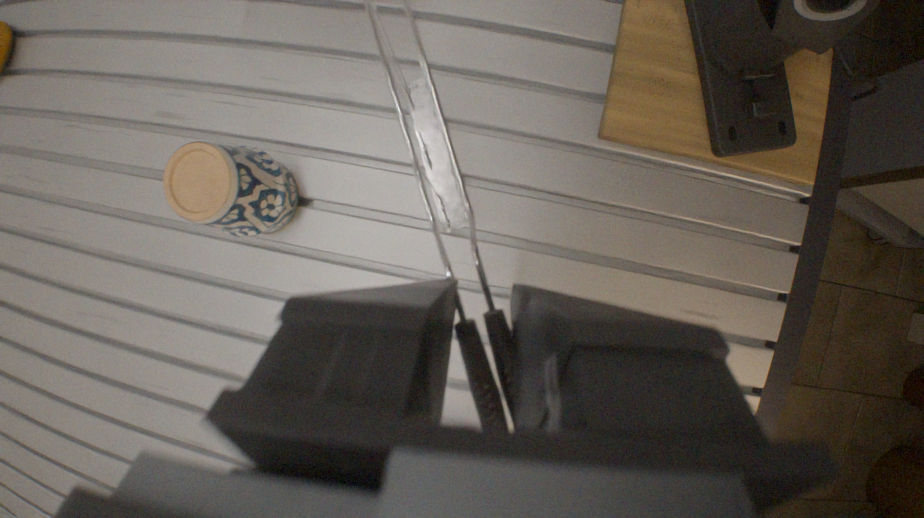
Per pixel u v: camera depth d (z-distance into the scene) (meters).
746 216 0.288
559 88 0.295
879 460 1.077
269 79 0.303
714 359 0.050
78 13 0.309
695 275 0.306
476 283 0.318
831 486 1.109
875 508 1.101
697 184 0.289
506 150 0.296
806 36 0.187
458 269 0.306
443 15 0.293
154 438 0.338
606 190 0.294
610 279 0.299
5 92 0.321
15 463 0.355
